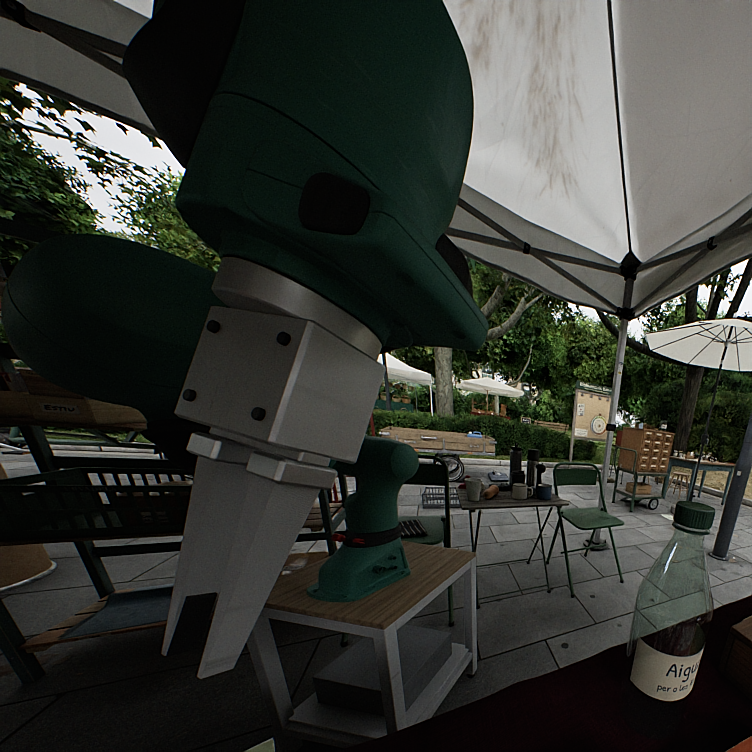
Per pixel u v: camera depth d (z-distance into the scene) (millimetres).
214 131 106
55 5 805
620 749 256
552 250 1644
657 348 3770
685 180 1265
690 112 1047
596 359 27209
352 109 120
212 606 148
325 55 114
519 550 2209
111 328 217
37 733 769
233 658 140
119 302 213
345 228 102
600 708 291
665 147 1185
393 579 739
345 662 824
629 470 3661
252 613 140
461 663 998
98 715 826
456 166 161
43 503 811
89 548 1048
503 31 946
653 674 244
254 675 996
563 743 255
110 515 995
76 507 964
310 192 105
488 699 286
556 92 1087
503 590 1670
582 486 4940
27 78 812
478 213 1381
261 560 135
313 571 745
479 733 254
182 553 140
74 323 212
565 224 1575
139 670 965
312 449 134
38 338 221
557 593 1708
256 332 128
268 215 105
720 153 1127
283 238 113
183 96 129
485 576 1792
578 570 2015
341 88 118
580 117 1158
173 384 267
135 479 2678
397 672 660
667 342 3620
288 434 124
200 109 130
